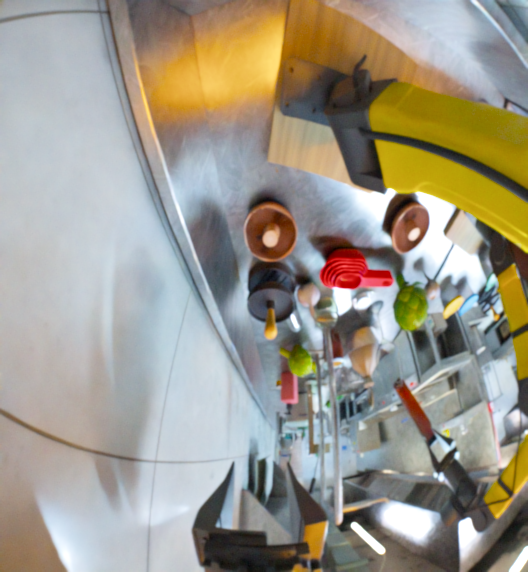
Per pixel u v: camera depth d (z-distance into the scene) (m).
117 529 0.065
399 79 0.155
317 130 0.235
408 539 0.910
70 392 0.066
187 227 0.203
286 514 0.671
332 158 0.261
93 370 0.091
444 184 0.073
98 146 0.087
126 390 0.123
